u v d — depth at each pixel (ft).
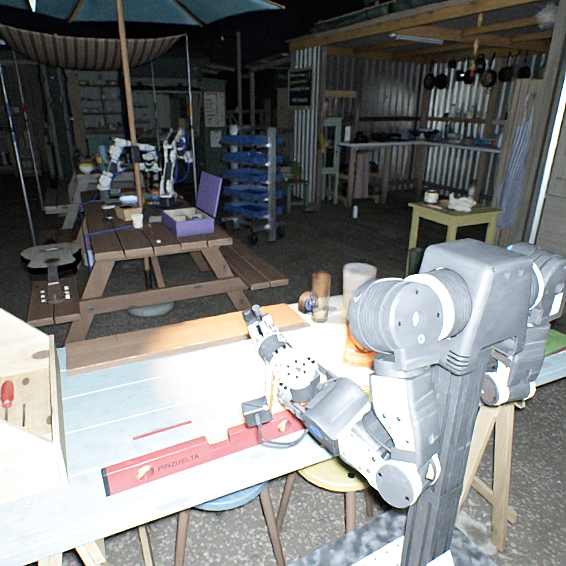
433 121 24.235
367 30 15.423
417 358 1.878
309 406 2.290
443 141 21.872
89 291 8.329
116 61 15.523
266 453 3.091
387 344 1.887
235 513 5.573
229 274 9.425
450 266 2.106
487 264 1.971
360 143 20.889
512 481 6.083
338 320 4.977
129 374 3.968
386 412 1.980
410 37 15.241
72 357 4.099
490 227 11.216
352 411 2.211
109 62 15.542
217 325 4.703
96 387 3.785
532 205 10.840
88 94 31.146
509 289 2.046
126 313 10.773
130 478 2.769
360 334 1.989
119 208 9.291
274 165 15.375
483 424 4.184
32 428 3.264
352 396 2.261
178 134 10.651
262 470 2.960
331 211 20.964
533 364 2.567
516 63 19.460
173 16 10.950
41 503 2.694
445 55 22.448
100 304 8.370
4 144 30.089
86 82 30.269
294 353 2.563
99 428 3.312
